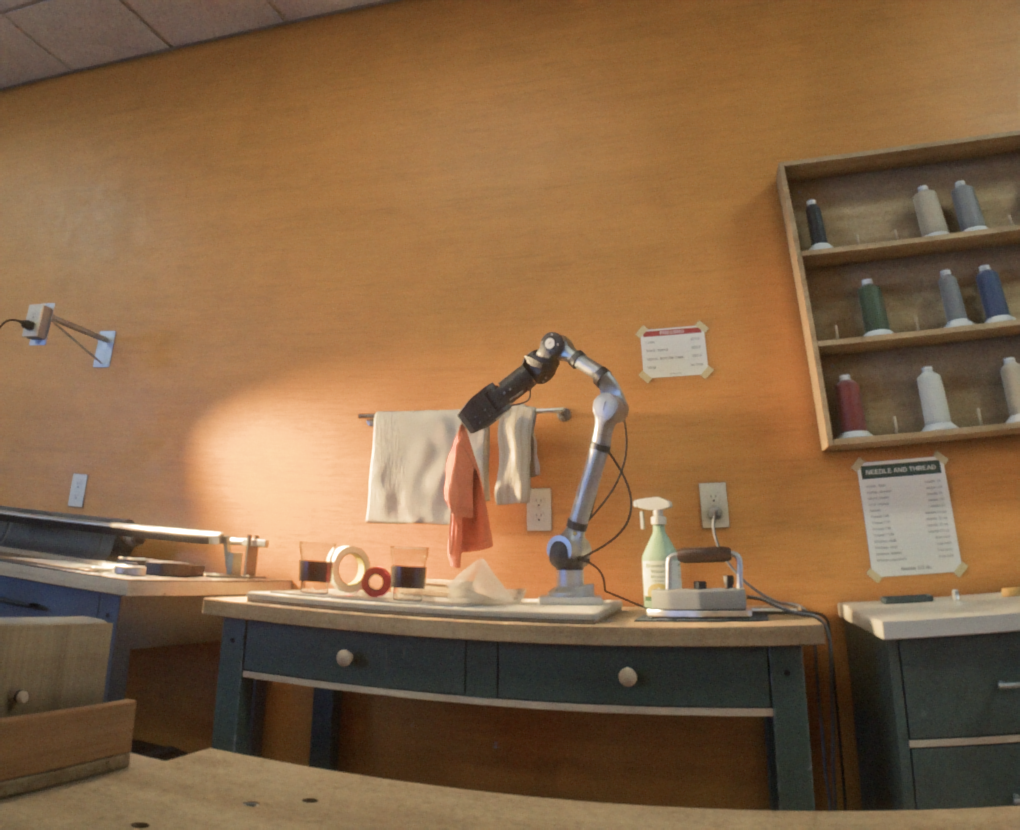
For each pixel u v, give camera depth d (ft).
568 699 4.383
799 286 6.587
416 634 4.769
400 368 7.808
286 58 10.486
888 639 3.880
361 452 7.512
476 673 4.629
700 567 6.027
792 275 6.915
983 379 5.885
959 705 3.640
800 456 6.170
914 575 5.435
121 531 7.033
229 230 9.409
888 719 3.911
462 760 5.866
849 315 6.532
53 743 1.350
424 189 8.739
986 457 5.637
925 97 7.235
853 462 5.997
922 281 6.434
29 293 10.084
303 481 7.561
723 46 8.302
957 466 5.689
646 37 8.697
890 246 6.340
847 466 6.000
